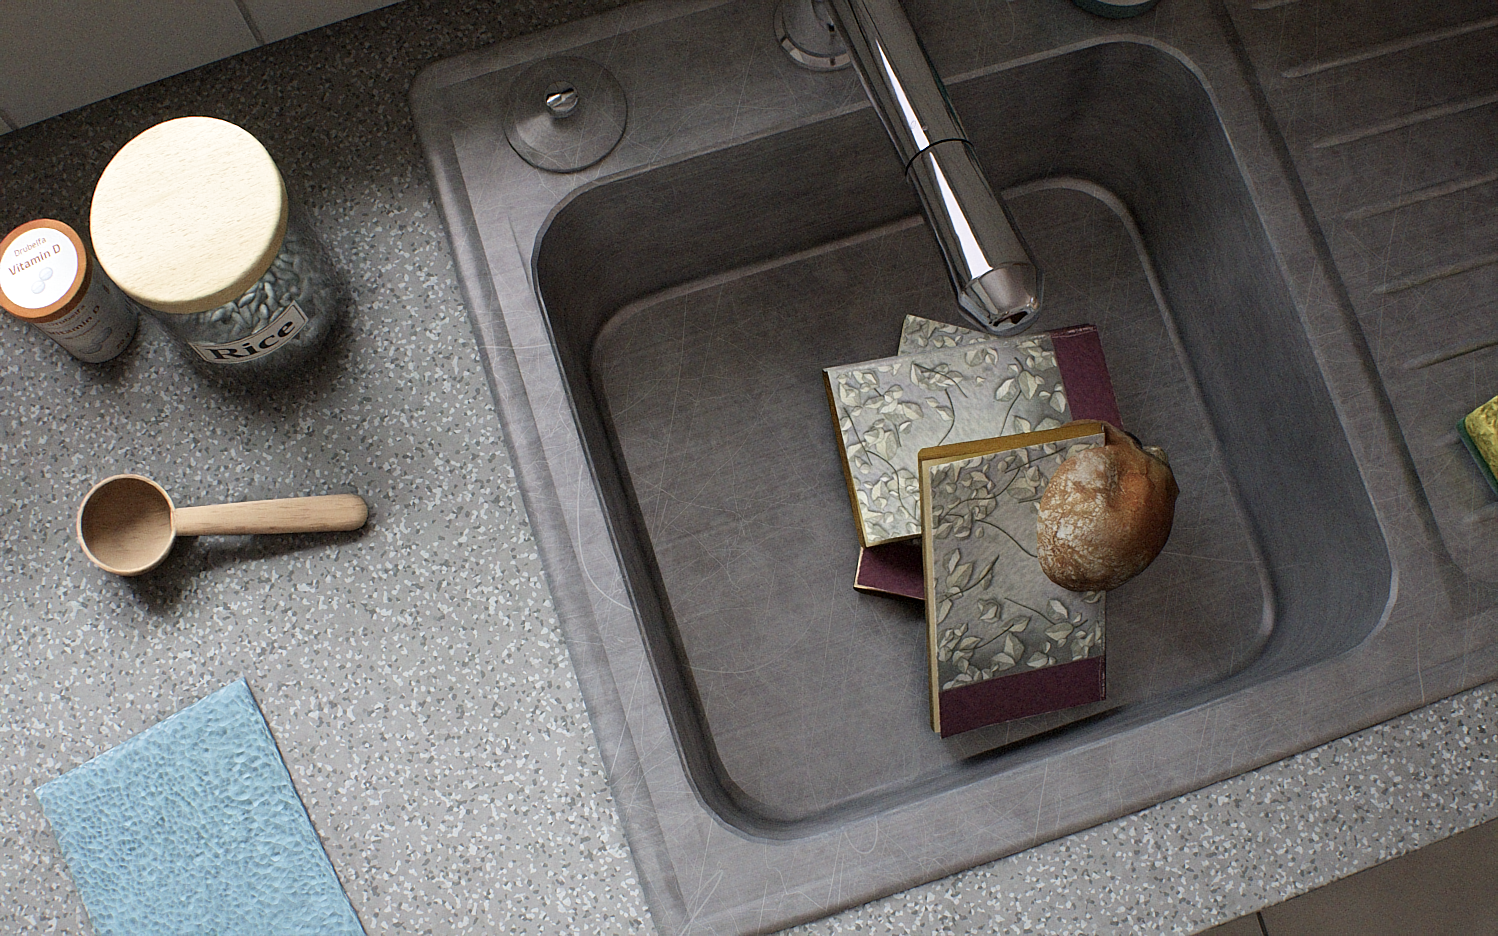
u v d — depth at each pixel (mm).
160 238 809
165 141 819
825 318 1138
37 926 888
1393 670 924
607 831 904
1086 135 1107
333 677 918
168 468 939
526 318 956
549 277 999
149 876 892
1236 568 1109
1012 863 904
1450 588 933
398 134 979
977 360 1089
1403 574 934
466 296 957
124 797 900
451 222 965
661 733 912
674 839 902
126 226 810
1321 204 983
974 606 1028
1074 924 898
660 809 905
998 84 1009
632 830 901
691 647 1095
